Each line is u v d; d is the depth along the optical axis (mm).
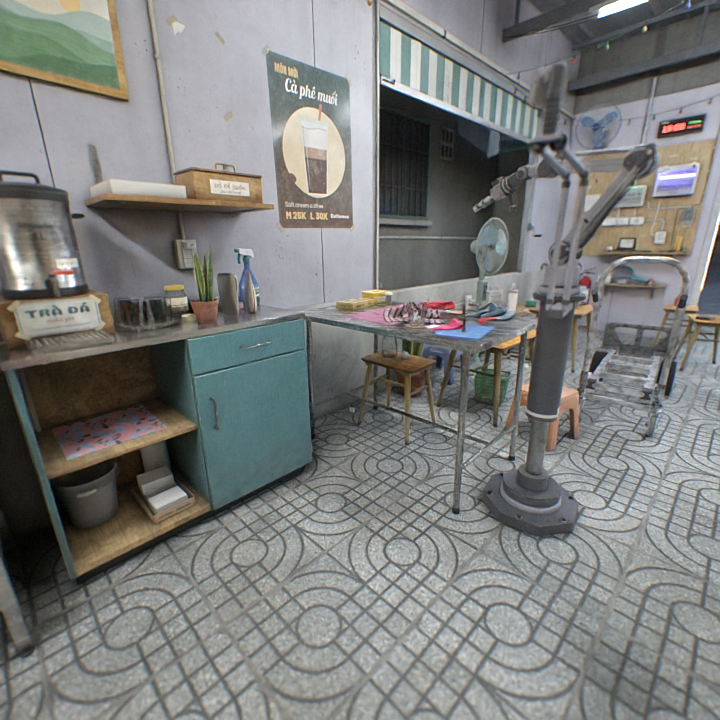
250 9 1681
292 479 1841
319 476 1861
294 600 1216
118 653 1066
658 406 2130
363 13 2098
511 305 3591
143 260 1587
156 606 1203
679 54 3459
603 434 2218
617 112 4093
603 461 1948
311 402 2152
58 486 1409
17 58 1206
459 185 4618
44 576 1320
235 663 1035
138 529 1412
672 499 1656
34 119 1273
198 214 1703
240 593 1243
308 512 1613
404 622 1139
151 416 1512
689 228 3885
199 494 1605
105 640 1101
